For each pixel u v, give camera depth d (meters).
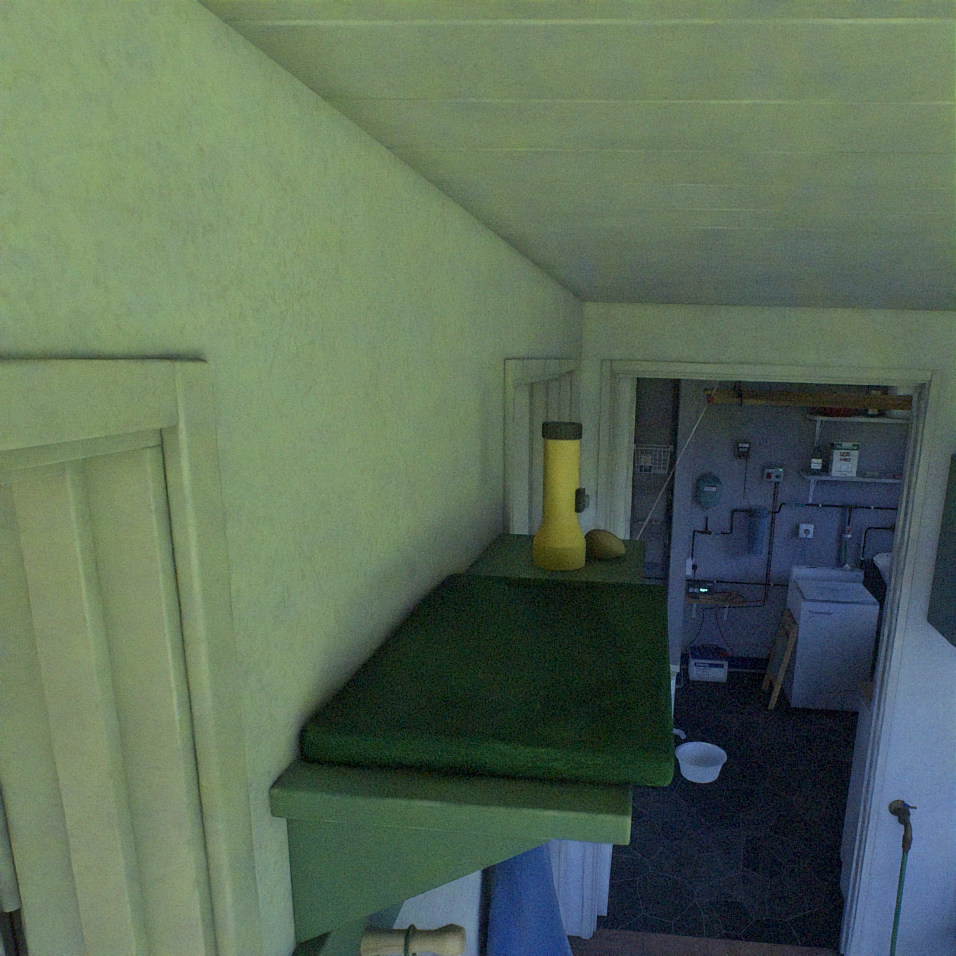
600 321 2.277
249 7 0.367
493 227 0.986
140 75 0.326
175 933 0.409
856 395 3.537
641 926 2.883
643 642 0.662
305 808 0.471
